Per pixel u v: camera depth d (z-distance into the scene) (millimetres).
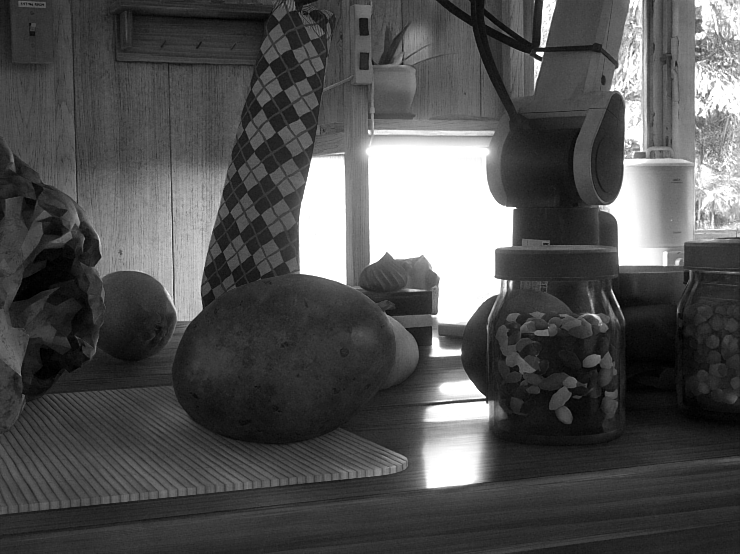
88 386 748
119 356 853
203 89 2510
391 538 456
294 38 757
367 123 2266
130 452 528
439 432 581
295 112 751
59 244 630
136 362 861
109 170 2447
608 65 1010
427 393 701
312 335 514
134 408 644
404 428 593
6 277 590
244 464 500
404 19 2667
